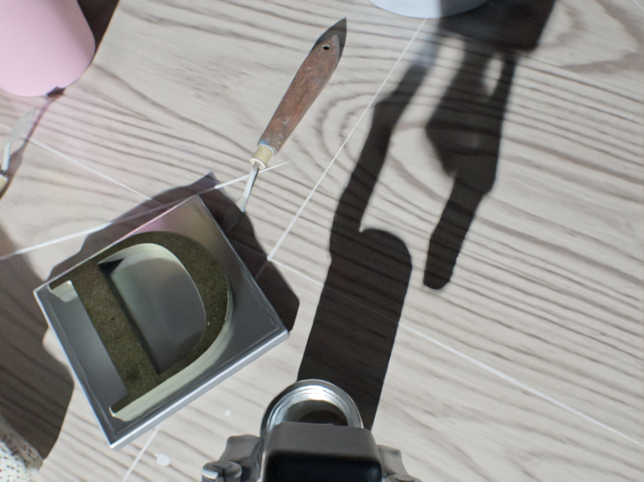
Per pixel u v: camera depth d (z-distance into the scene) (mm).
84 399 312
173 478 294
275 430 142
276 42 402
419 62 390
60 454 301
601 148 358
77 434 305
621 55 385
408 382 308
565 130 364
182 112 383
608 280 325
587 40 391
